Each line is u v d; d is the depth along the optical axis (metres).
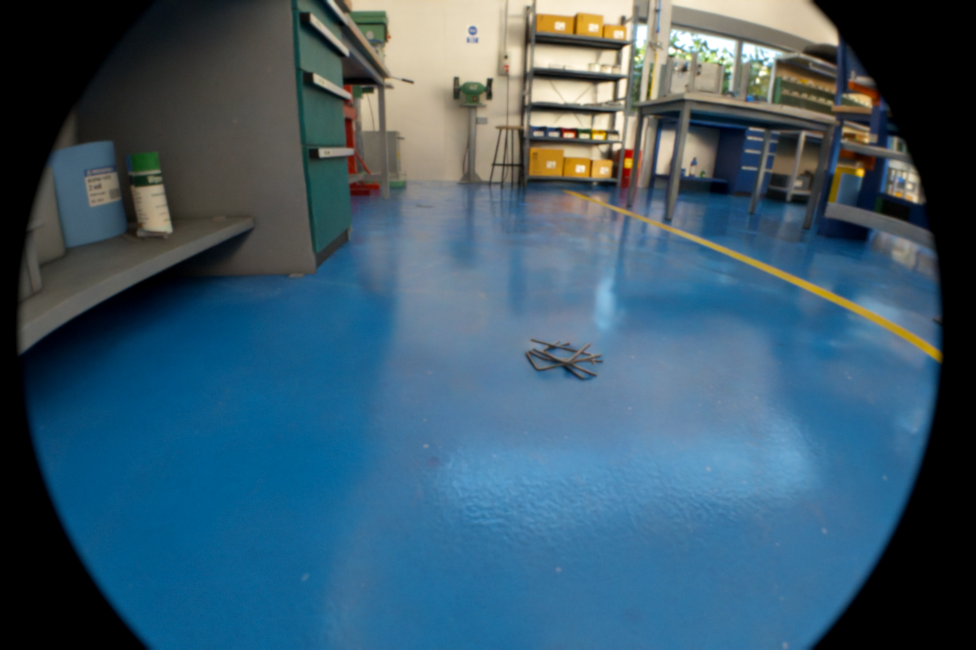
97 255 0.739
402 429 0.562
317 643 0.299
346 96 1.387
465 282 1.189
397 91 4.521
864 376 0.715
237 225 1.043
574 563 0.378
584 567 0.374
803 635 0.288
